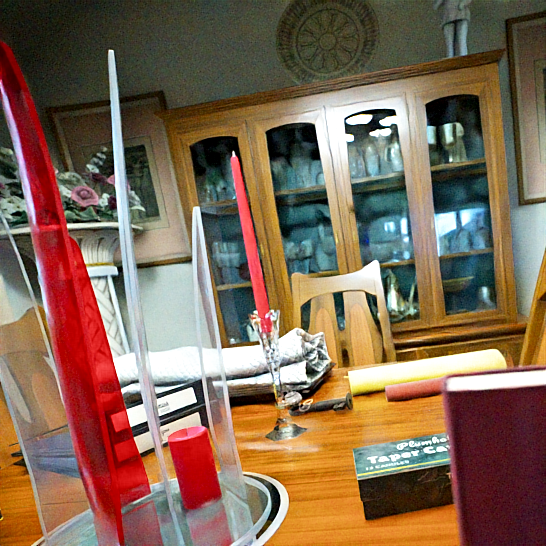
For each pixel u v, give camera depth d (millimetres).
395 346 2205
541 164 2367
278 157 2430
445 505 574
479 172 2332
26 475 893
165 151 2465
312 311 1964
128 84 2429
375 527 548
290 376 1133
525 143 2349
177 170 2130
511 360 2168
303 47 2171
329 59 2161
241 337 2641
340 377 1348
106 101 2412
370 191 2411
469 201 2413
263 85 2388
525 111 2317
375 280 1921
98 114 2445
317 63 2167
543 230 2446
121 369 1211
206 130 2071
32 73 2454
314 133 2394
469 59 1937
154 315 2677
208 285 607
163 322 2682
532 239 2459
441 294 2152
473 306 2522
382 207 2447
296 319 1957
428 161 2038
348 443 823
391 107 2003
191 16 2345
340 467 728
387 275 2422
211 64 2383
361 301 1939
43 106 2482
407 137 2020
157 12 2353
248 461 807
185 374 1173
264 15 2321
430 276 2154
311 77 2152
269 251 2170
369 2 2280
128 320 2694
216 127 2062
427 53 2309
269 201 2116
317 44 2167
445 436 641
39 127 431
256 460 807
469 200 2412
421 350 2182
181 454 613
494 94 1981
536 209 2427
